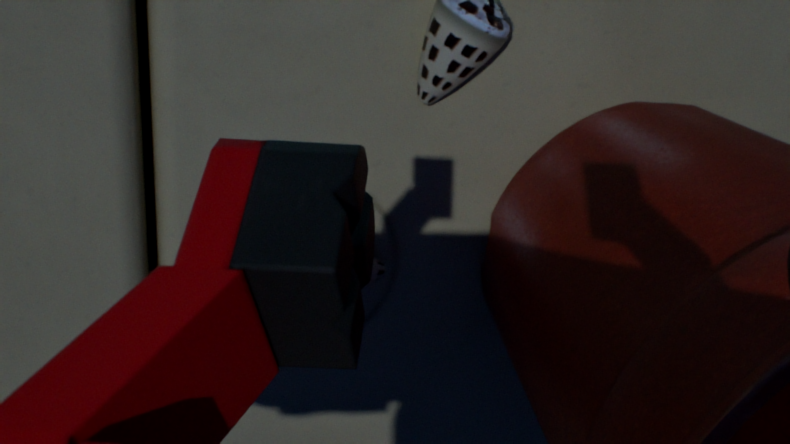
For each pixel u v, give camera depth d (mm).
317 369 337
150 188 327
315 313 77
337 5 272
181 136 280
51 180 277
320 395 344
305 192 77
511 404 370
